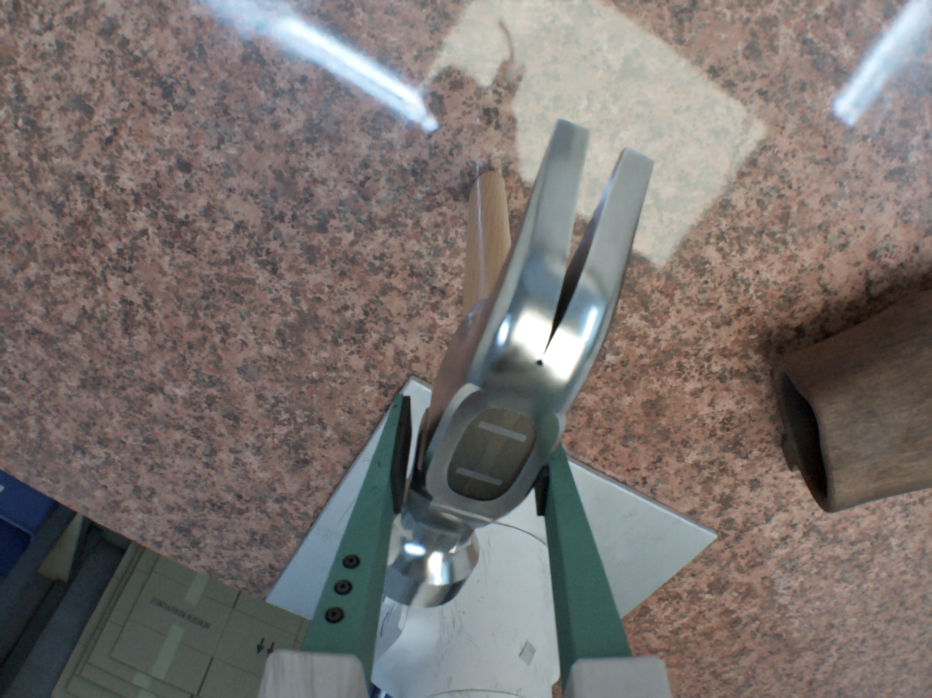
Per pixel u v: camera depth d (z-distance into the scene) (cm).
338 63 32.1
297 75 32.5
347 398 43.3
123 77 32.3
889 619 56.7
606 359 41.1
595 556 11.8
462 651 39.0
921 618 57.0
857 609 55.5
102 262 38.4
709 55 31.2
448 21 30.9
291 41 31.5
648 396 42.6
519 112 33.3
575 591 11.1
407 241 37.4
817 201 35.0
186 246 37.7
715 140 33.6
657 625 55.9
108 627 151.3
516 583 44.3
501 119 33.5
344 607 10.7
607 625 10.4
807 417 40.0
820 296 38.3
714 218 36.0
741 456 45.1
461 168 35.0
